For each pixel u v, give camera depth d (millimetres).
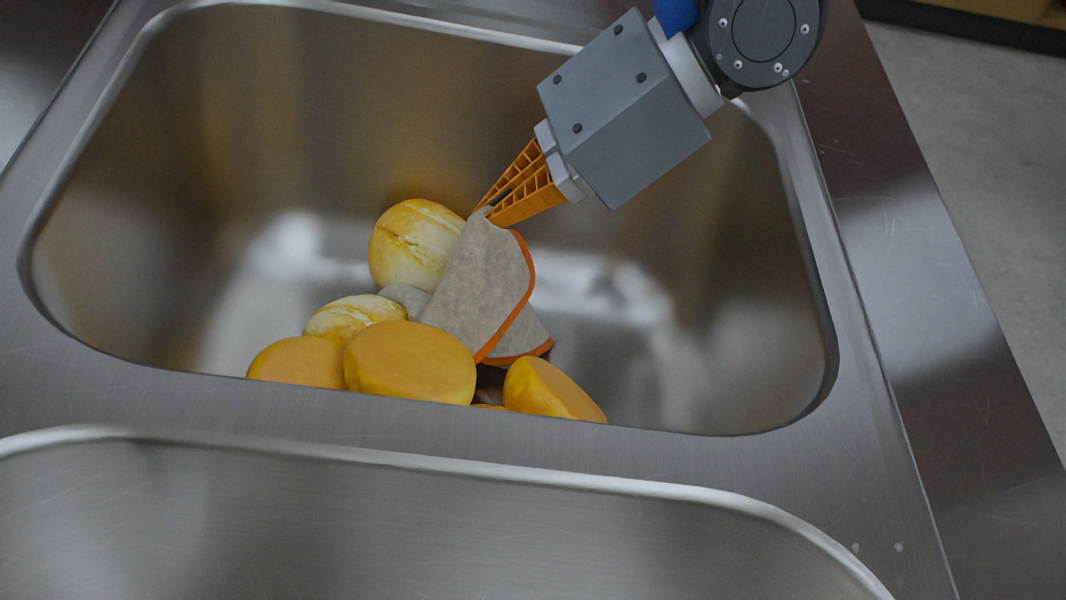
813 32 490
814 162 617
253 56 647
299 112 685
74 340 406
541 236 765
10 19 554
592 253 775
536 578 456
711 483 422
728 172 684
